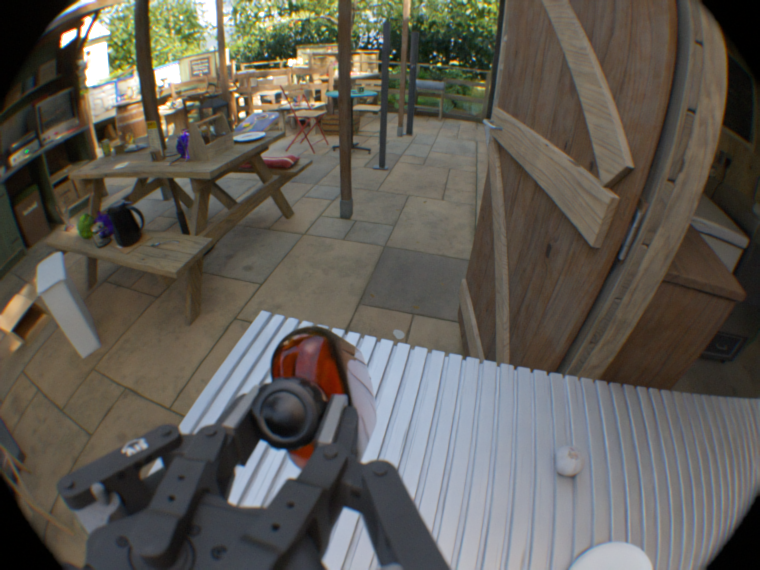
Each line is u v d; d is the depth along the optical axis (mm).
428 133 4884
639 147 405
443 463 464
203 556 65
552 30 621
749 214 972
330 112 4779
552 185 680
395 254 2209
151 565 54
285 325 676
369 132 4787
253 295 1853
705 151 344
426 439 496
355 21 17492
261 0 14933
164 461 107
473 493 426
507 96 990
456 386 575
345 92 1982
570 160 607
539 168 744
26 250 2222
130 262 1324
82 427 1086
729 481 346
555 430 501
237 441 124
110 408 1196
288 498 85
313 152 3871
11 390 1085
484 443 489
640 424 494
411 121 4558
